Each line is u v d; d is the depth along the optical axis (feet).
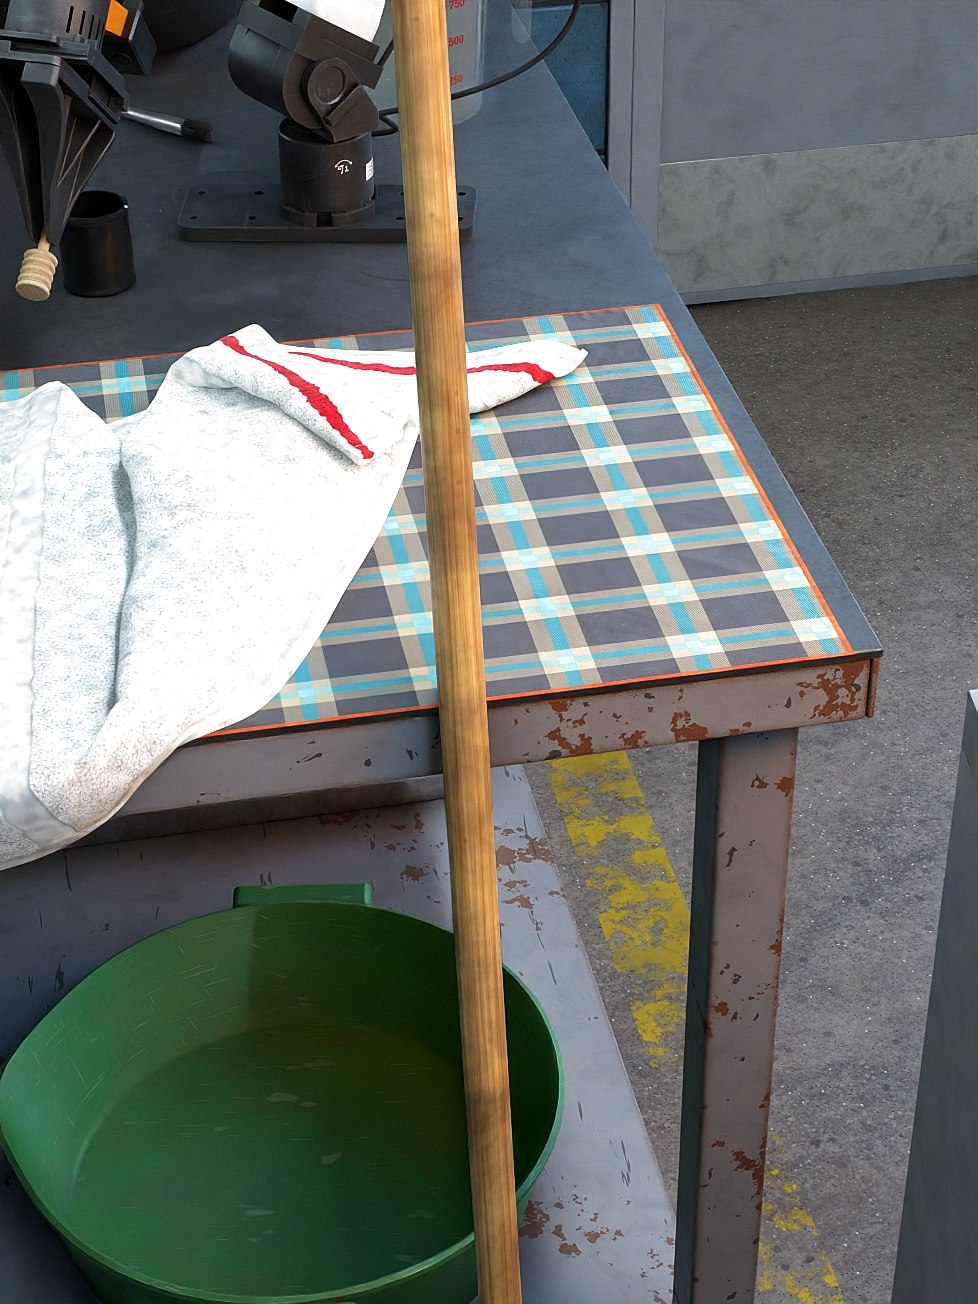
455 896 3.954
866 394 10.574
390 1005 6.265
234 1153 5.955
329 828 7.015
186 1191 5.855
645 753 8.478
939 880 7.898
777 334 11.045
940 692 8.753
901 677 8.832
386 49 5.103
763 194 10.975
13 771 3.717
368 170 5.264
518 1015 5.950
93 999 5.999
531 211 5.401
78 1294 5.621
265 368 4.515
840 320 11.151
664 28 10.428
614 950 7.640
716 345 10.965
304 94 5.028
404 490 4.412
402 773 3.943
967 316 11.167
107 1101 6.080
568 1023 6.339
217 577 4.010
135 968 6.085
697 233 11.023
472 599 3.740
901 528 9.669
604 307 5.011
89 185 5.547
